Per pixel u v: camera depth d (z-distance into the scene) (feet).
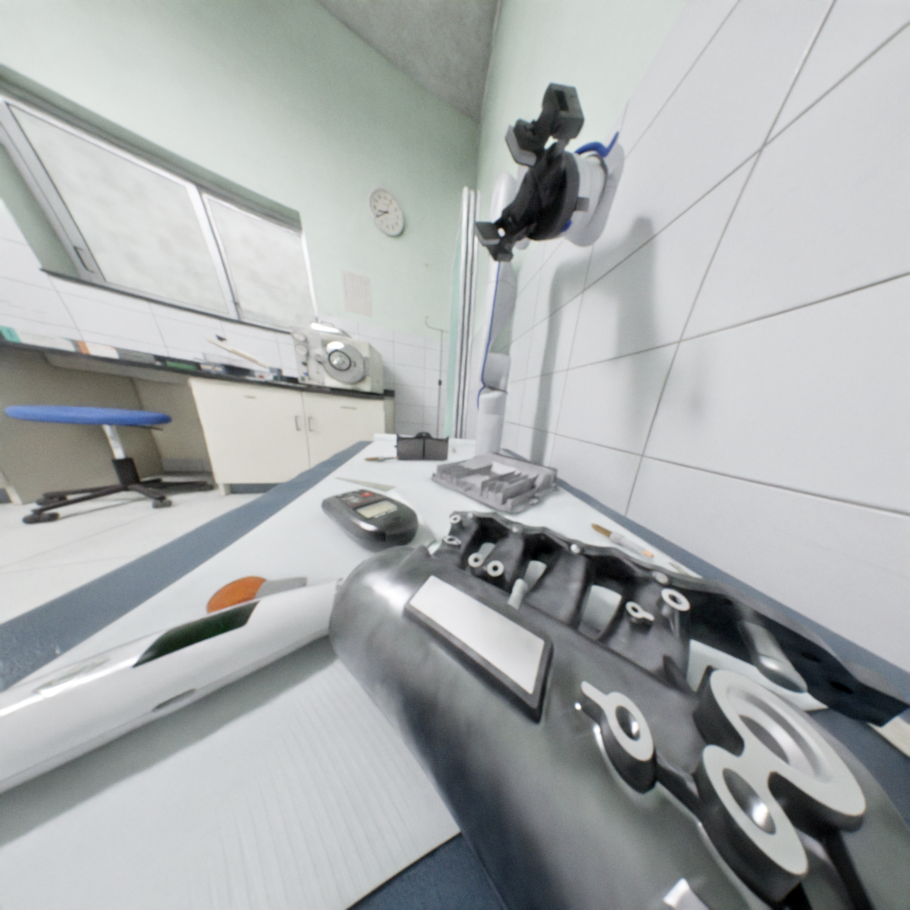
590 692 0.214
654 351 1.359
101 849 0.325
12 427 4.839
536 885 0.200
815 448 0.854
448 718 0.255
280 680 0.432
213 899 0.294
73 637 0.532
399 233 6.517
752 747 0.182
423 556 0.432
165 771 0.361
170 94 5.432
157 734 0.390
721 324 1.091
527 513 1.138
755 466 0.963
